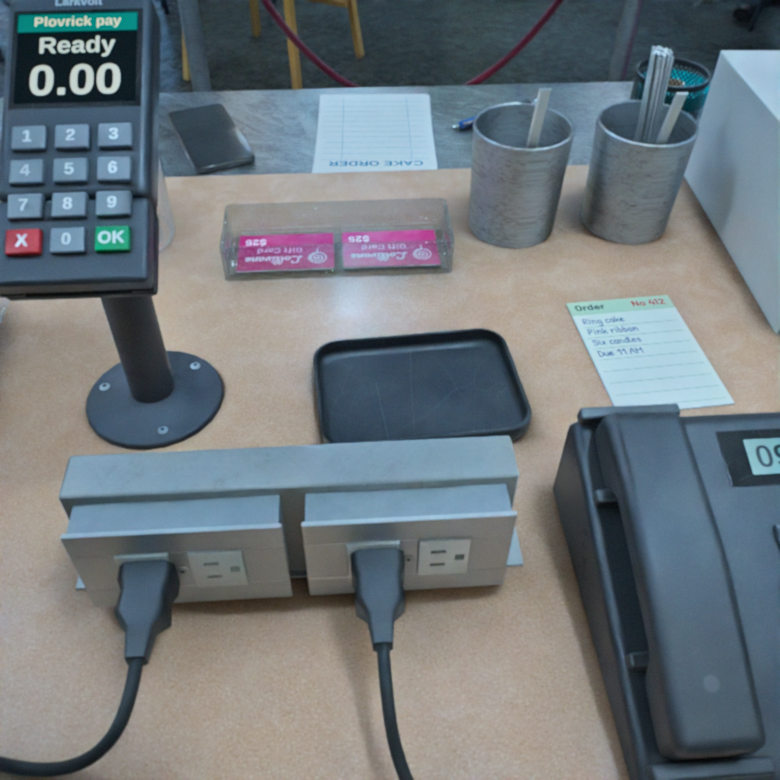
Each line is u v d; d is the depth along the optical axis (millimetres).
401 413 571
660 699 372
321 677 434
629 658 395
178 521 413
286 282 685
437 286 682
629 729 392
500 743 409
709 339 635
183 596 450
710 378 601
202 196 783
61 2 443
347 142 937
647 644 408
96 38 438
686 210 769
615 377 601
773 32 3419
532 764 402
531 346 628
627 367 609
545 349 625
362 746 408
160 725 415
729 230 717
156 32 453
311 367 610
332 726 415
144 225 415
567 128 688
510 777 397
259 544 418
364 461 433
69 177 415
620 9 3600
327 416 568
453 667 439
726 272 698
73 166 417
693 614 379
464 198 783
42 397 585
